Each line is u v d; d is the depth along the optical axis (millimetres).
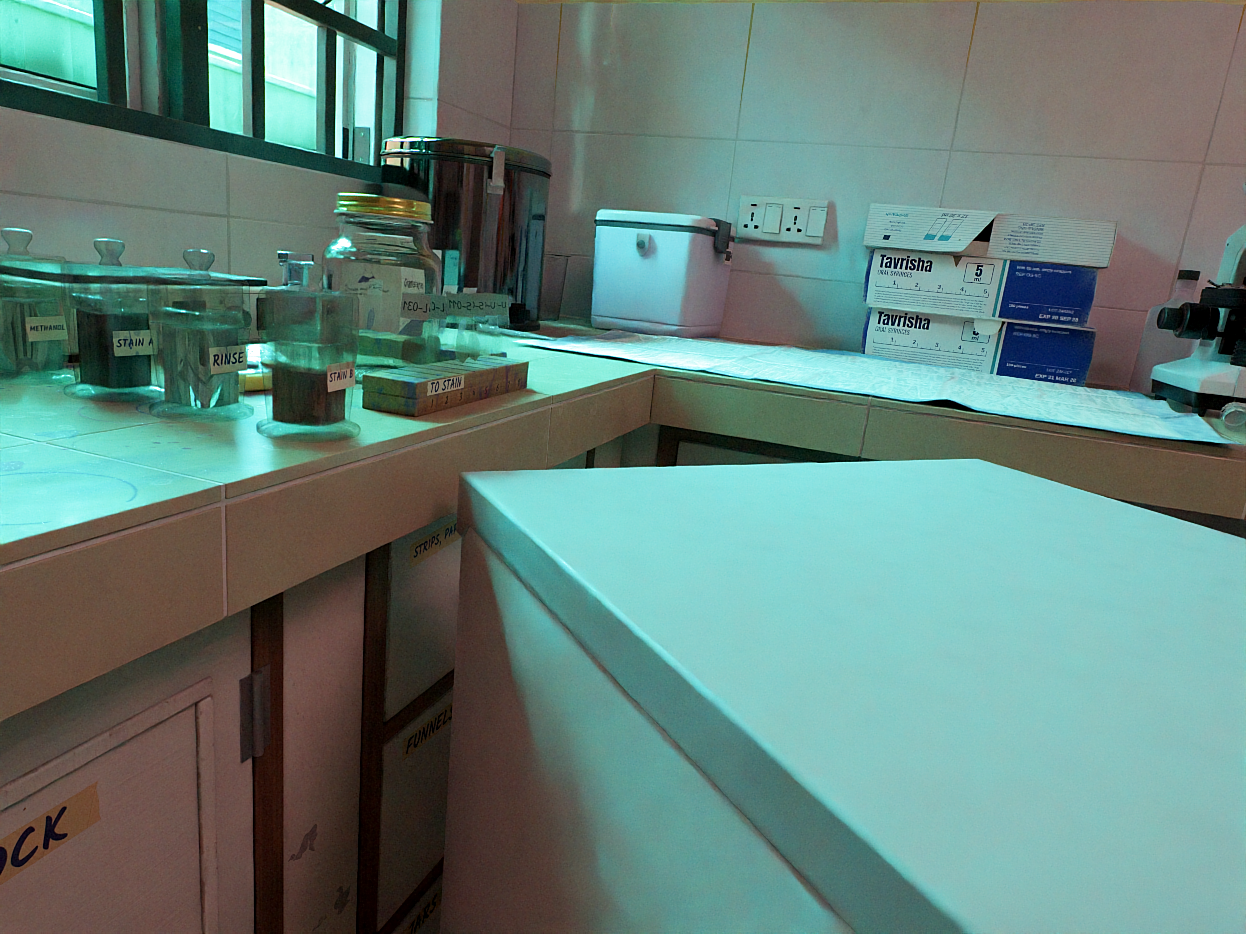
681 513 555
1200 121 1401
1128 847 254
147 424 527
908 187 1575
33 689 342
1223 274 1248
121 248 1001
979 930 215
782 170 1647
